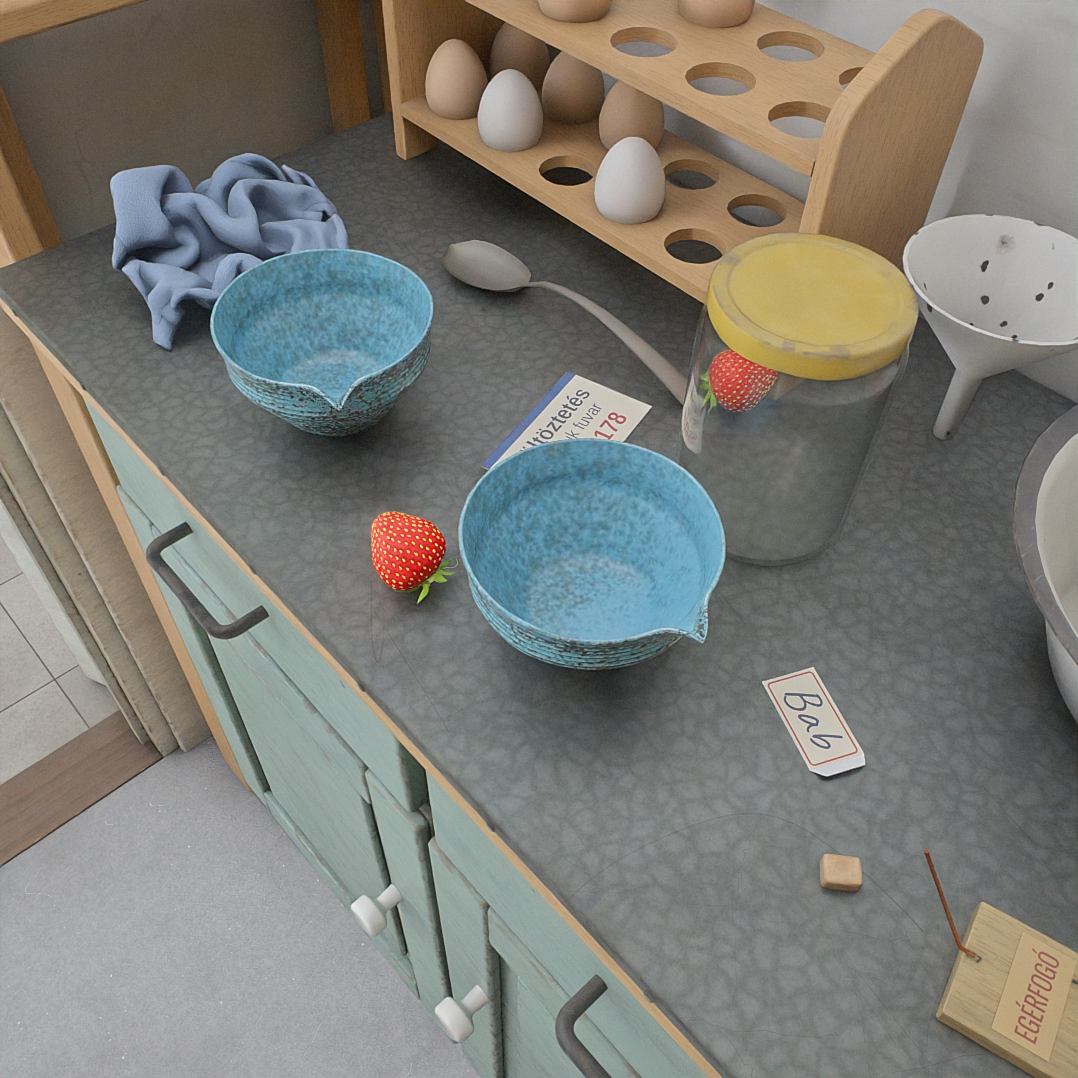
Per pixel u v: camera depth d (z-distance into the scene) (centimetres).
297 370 56.8
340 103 85.7
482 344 60.7
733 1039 36.3
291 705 70.6
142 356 59.4
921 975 37.9
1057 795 42.7
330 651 47.2
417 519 47.1
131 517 80.6
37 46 70.4
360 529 51.3
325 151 74.4
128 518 86.2
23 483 90.4
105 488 86.4
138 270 59.8
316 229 63.0
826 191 47.8
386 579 46.8
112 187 61.5
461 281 64.7
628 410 56.9
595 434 55.7
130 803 124.5
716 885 39.9
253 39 80.9
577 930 40.8
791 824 41.6
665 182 64.6
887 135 48.4
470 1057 95.7
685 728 44.3
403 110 70.5
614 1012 49.6
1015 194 54.9
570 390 57.9
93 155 77.5
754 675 46.2
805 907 39.4
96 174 78.5
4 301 63.6
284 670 67.1
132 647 110.7
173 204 62.4
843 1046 36.2
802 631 47.8
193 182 84.6
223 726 106.1
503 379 58.8
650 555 47.2
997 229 51.9
